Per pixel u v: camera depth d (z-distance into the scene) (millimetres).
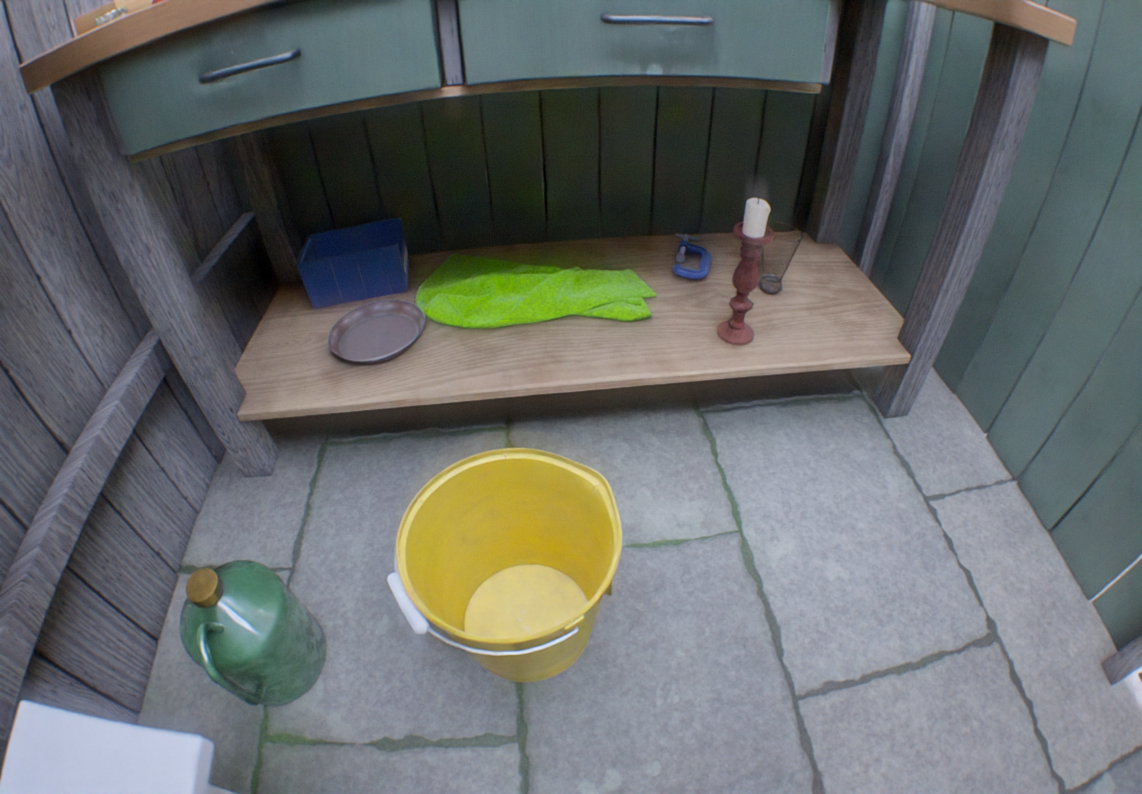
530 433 1131
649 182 1308
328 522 970
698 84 631
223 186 1106
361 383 985
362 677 757
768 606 834
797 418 1142
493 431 1137
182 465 926
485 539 835
